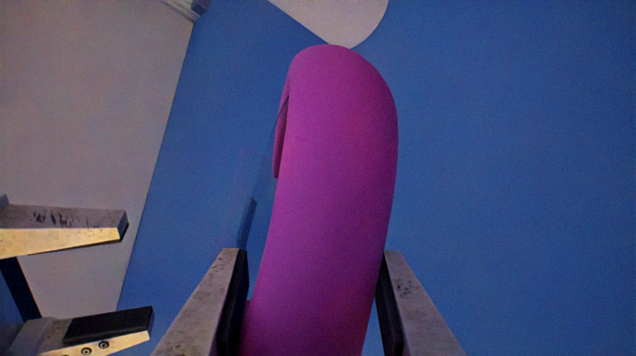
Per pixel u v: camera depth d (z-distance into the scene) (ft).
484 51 1.149
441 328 0.284
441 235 1.061
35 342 0.513
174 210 2.225
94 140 2.403
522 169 0.968
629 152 0.827
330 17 1.438
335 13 1.427
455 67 1.202
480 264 0.966
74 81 2.377
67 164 2.285
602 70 0.913
